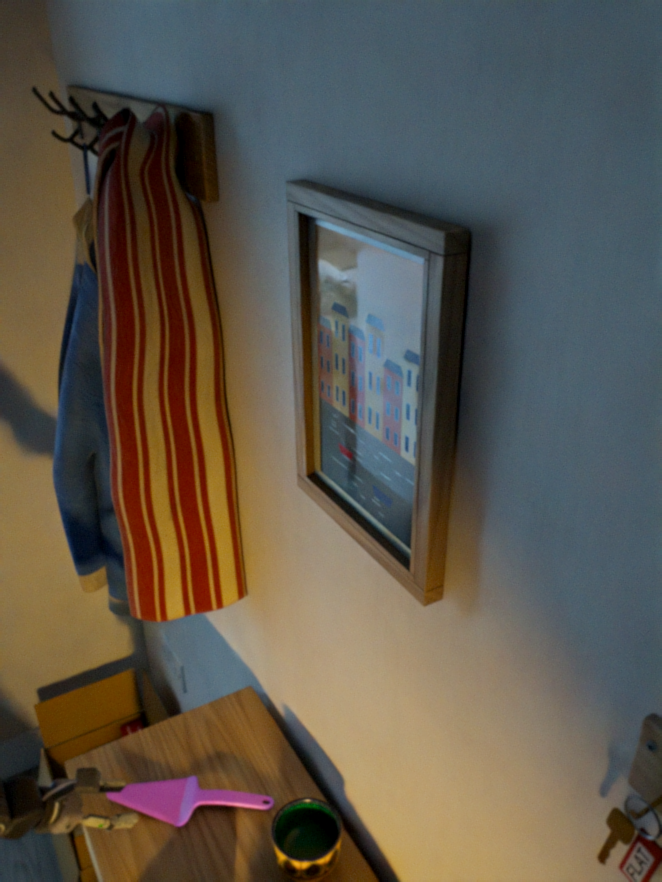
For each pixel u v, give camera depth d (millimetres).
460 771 768
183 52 941
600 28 427
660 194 419
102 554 1568
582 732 587
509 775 691
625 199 439
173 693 2002
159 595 1172
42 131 1540
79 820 929
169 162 928
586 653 562
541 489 561
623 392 474
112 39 1165
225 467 1121
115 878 993
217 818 1068
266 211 847
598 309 476
